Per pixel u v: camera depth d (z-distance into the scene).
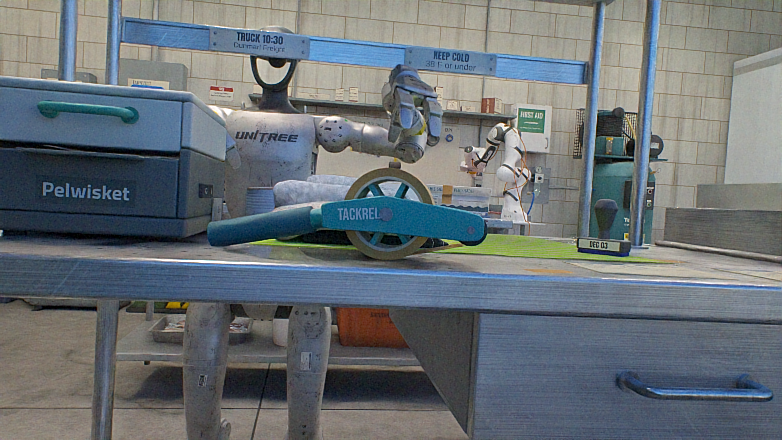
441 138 5.045
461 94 5.067
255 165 1.301
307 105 4.891
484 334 0.579
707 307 0.578
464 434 2.411
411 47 1.241
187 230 0.655
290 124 1.314
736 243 1.029
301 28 4.867
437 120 1.065
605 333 0.596
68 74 0.936
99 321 1.138
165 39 1.180
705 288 0.577
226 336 1.332
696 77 5.343
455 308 0.546
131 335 2.772
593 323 0.593
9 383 2.715
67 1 0.931
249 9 4.807
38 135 0.631
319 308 1.319
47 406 2.465
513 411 0.586
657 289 0.571
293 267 0.525
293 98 4.646
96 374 1.142
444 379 0.700
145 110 0.644
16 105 0.627
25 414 2.371
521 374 0.586
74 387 2.704
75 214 0.637
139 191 0.643
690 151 5.365
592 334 0.594
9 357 3.103
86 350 3.301
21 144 0.683
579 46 5.188
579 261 0.731
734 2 5.360
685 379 0.609
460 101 5.068
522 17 5.110
